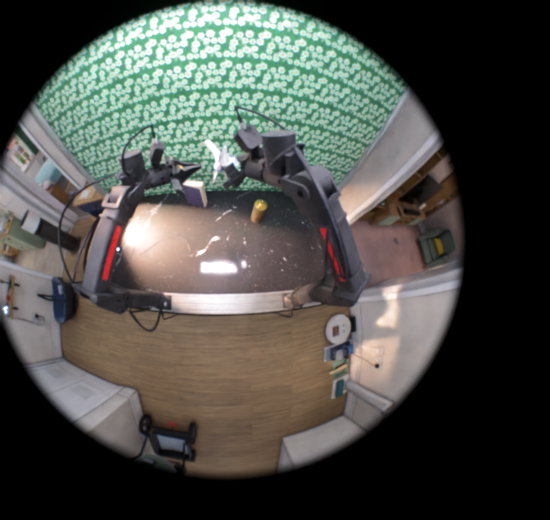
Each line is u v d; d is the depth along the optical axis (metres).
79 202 0.882
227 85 0.336
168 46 0.182
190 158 0.651
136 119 0.413
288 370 1.103
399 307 0.653
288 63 0.237
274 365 1.136
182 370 1.121
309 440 0.531
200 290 0.684
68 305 1.124
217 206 0.851
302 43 0.158
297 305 0.494
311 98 0.341
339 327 1.165
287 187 0.232
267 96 0.367
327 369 1.055
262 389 1.033
